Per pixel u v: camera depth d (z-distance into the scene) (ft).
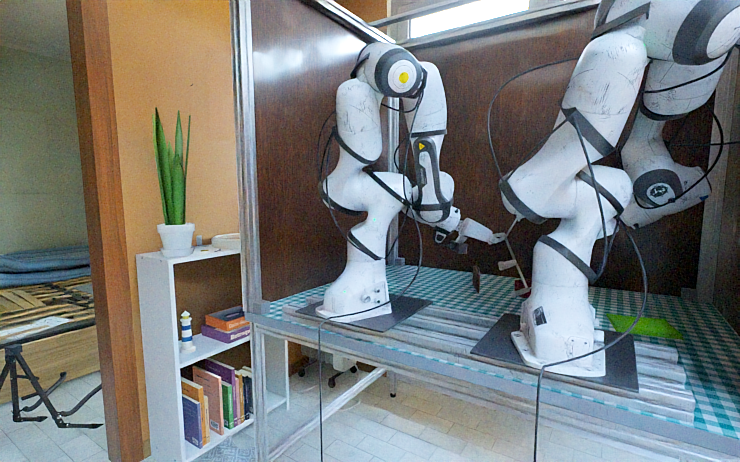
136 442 5.036
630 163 2.943
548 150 2.385
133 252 4.895
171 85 5.169
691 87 2.202
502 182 2.574
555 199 2.452
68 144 12.206
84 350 7.314
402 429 5.766
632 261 4.646
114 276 4.691
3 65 10.828
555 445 5.395
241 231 3.850
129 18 4.688
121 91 4.664
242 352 6.377
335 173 3.350
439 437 5.577
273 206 4.207
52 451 5.302
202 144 5.601
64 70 12.002
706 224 4.137
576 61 4.751
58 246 12.153
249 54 3.663
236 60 3.639
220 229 5.943
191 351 5.025
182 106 5.314
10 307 8.207
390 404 6.439
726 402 2.240
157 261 4.579
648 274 4.571
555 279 2.540
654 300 4.298
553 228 5.089
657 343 3.100
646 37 1.945
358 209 3.460
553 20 4.842
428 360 2.828
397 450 5.301
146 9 4.844
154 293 4.697
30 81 11.337
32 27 10.052
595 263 4.863
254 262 3.906
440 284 5.054
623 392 2.197
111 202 4.613
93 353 7.444
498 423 5.907
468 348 2.696
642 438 2.167
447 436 5.599
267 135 4.074
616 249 4.723
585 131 2.140
